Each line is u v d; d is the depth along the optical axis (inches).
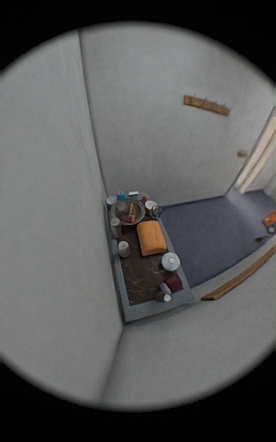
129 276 23.53
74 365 2.72
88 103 26.66
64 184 7.89
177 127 38.88
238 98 27.33
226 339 5.06
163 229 31.04
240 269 30.44
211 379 2.37
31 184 4.00
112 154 43.74
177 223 73.14
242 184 92.54
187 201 82.49
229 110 31.00
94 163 29.38
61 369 2.05
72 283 5.99
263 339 2.89
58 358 2.28
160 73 22.17
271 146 51.82
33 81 2.95
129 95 27.27
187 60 18.24
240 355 2.93
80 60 14.22
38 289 3.17
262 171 72.64
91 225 14.93
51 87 4.90
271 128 45.61
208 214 77.59
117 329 12.76
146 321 18.75
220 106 30.87
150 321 18.08
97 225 19.43
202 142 45.74
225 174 67.10
